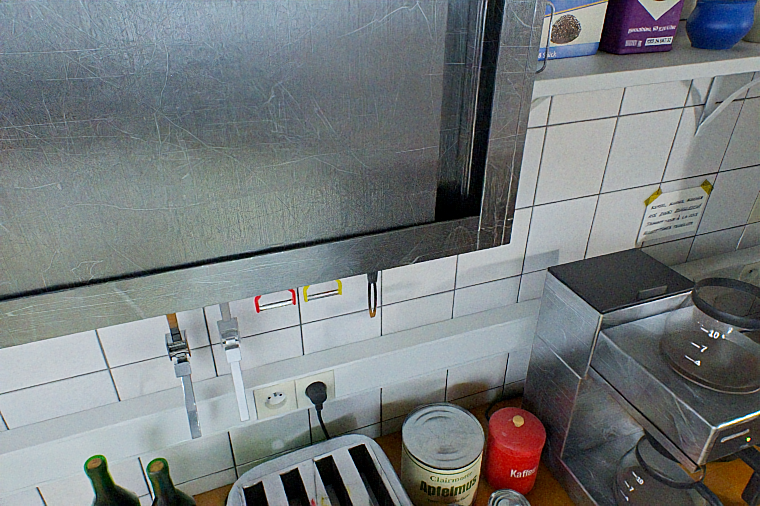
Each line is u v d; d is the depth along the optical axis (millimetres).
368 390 1046
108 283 428
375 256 511
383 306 1025
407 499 859
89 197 398
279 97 412
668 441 790
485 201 527
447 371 1186
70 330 436
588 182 1062
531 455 1010
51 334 432
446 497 993
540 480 1105
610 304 887
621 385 860
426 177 496
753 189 1261
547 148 983
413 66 440
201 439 1018
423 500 1014
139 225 421
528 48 463
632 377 833
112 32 354
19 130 362
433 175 498
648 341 860
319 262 491
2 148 364
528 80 478
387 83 438
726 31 807
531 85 482
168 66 375
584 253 1159
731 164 1190
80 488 970
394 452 1163
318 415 1001
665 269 982
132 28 357
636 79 724
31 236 397
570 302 941
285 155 436
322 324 991
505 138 499
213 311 892
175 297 455
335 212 479
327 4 393
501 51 455
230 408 940
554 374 1028
